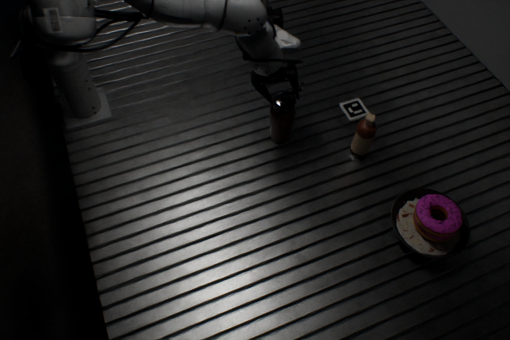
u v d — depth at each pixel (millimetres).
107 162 1197
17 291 1823
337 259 1064
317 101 1353
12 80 2475
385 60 1457
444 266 1063
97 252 1053
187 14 758
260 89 1072
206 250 1065
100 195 1140
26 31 982
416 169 1218
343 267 1054
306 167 1209
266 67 952
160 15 745
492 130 1305
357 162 1224
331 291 1020
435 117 1329
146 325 965
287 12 1579
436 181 1208
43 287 1836
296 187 1173
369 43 1501
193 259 1064
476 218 1139
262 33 885
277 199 1164
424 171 1219
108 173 1177
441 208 1039
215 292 1009
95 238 1073
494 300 1021
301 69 1420
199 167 1198
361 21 1564
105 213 1111
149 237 1079
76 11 660
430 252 1040
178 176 1180
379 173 1207
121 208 1121
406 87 1391
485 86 1405
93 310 1791
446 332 989
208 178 1179
